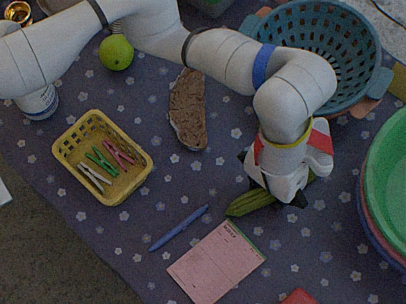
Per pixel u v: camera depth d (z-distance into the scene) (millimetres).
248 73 836
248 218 1148
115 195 1194
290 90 777
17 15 1328
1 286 1999
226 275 1123
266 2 1251
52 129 1253
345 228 1117
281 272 1115
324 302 1091
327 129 954
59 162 1233
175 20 989
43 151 1244
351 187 1133
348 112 1169
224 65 853
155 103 1233
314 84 780
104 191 1191
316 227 1125
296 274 1110
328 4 1126
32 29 948
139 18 964
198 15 1266
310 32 1170
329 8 1138
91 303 1940
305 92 779
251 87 853
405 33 2002
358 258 1100
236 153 1182
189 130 1195
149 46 997
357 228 1113
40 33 942
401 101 1158
